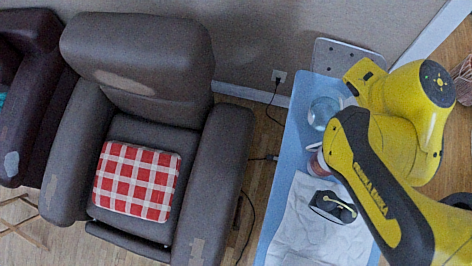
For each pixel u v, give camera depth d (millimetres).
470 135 1748
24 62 1233
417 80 301
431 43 860
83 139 1137
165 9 1139
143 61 771
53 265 1482
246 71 1534
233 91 1782
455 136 1747
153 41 769
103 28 788
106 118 1330
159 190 1133
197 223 1020
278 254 740
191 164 1241
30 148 1201
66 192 1061
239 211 1258
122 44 769
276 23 1081
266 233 759
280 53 1285
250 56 1376
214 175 1072
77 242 1543
